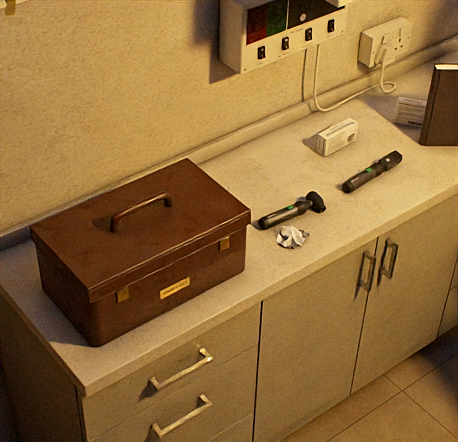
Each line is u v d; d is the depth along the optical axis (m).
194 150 2.160
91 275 1.647
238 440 2.219
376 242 2.116
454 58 2.585
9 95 1.753
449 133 2.232
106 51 1.843
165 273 1.736
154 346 1.742
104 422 1.815
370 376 2.503
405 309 2.408
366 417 2.558
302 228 2.012
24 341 1.893
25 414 2.167
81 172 1.983
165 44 1.933
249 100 2.201
